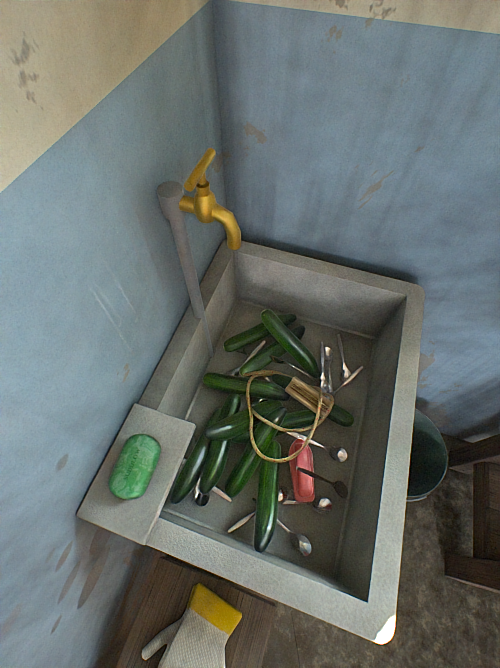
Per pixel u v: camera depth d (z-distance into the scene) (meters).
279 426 0.627
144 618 0.703
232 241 0.423
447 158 0.490
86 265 0.341
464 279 0.663
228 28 0.444
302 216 0.663
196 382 0.726
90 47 0.271
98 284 0.368
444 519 1.176
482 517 1.013
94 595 0.615
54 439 0.372
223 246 0.723
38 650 0.473
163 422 0.517
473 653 1.000
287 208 0.659
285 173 0.596
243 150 0.585
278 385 0.707
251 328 0.784
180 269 0.568
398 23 0.388
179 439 0.504
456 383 0.988
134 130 0.352
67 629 0.545
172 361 0.585
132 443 0.473
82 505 0.459
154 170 0.409
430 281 0.696
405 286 0.668
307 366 0.739
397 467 0.498
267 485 0.597
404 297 0.665
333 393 0.737
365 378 0.761
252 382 0.709
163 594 0.723
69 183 0.290
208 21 0.432
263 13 0.420
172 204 0.397
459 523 1.170
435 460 1.072
